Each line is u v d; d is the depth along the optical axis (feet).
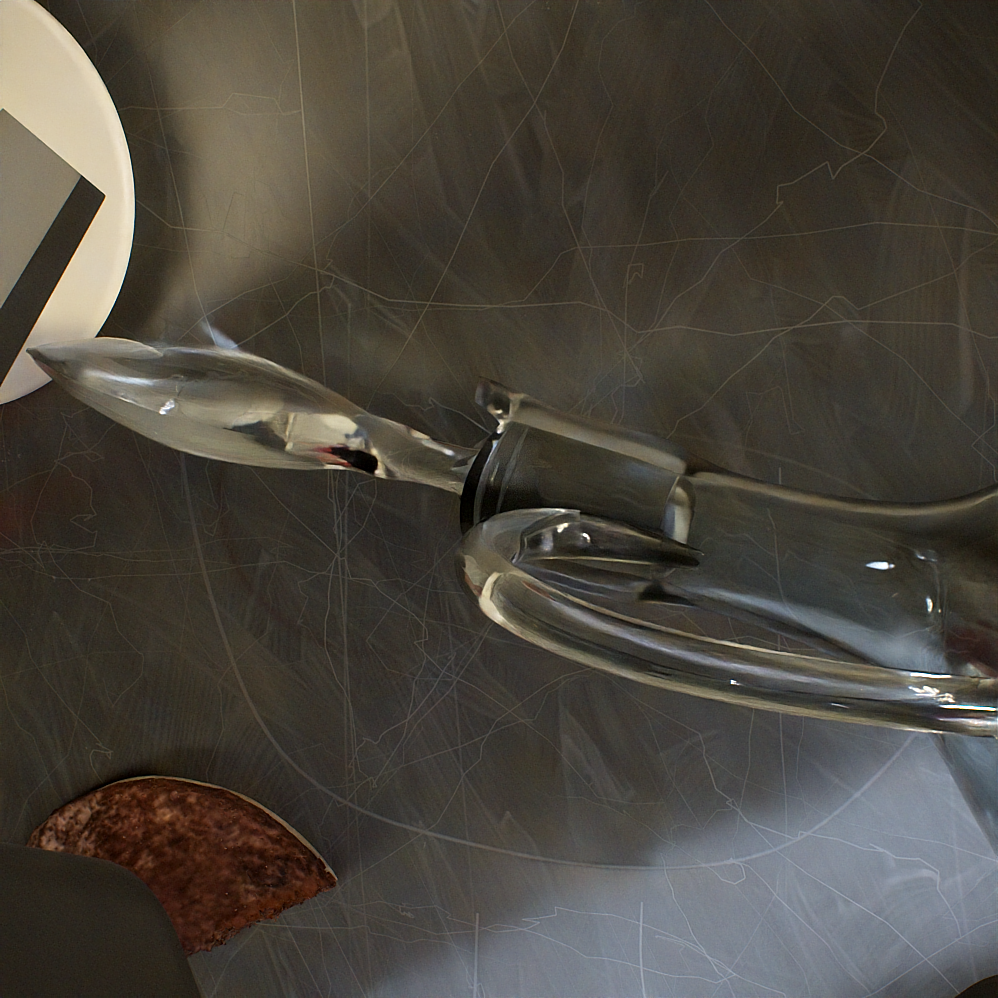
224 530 1.438
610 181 1.297
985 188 1.230
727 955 1.400
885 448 1.285
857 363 1.277
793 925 1.380
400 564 1.404
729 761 1.366
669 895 1.402
